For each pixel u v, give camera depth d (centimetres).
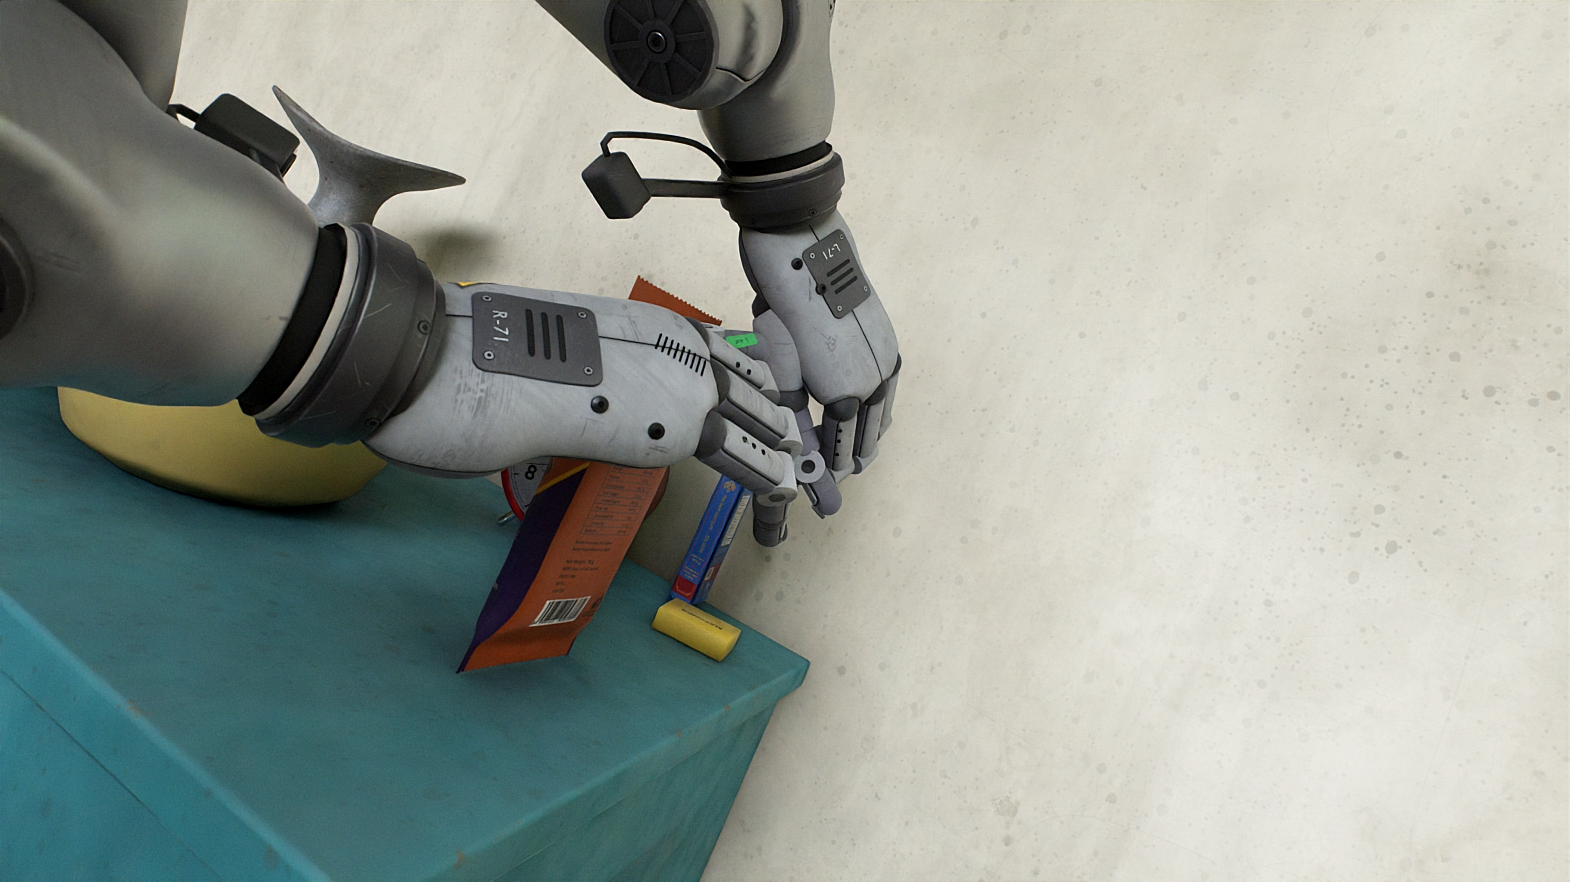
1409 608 51.0
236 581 35.6
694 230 71.3
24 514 33.6
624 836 41.4
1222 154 58.2
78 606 29.1
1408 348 52.9
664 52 28.8
